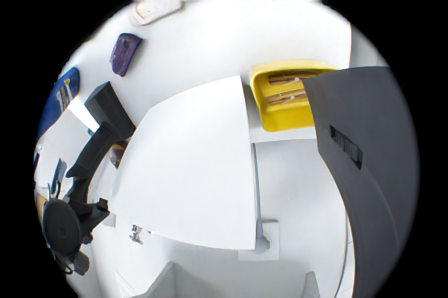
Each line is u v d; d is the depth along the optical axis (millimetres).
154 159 78
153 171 73
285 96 120
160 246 246
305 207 199
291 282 135
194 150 69
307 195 208
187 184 60
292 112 139
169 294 146
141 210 61
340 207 166
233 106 79
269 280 153
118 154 184
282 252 176
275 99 128
